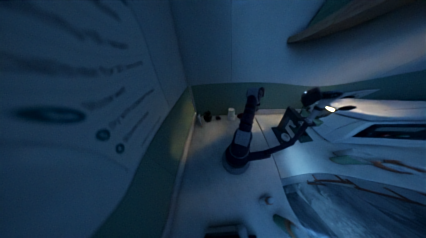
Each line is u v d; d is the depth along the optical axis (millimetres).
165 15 307
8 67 84
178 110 508
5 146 82
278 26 373
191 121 755
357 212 752
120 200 143
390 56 471
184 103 605
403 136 393
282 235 244
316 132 565
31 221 92
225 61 557
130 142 194
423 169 369
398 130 385
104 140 127
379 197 831
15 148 84
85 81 108
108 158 133
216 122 807
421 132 385
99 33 125
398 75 533
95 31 122
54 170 94
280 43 425
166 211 282
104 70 127
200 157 562
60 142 93
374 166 383
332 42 410
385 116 363
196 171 493
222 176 459
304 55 446
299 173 380
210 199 374
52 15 102
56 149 94
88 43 115
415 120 374
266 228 254
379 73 521
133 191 171
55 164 94
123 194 149
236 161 400
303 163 415
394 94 616
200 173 483
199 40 472
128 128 191
